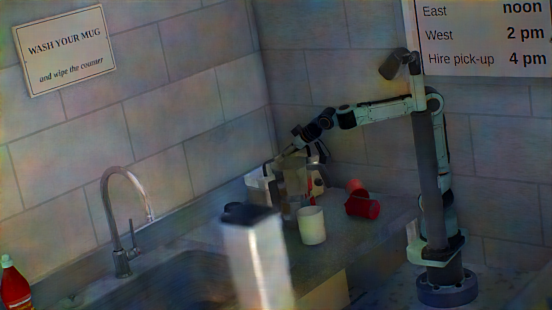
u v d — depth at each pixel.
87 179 2.548
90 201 2.562
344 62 2.809
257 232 0.596
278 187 2.682
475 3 2.407
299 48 2.920
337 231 2.624
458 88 2.553
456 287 2.368
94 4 2.523
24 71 2.356
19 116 2.370
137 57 2.651
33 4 2.376
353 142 2.897
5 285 2.280
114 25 2.580
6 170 2.352
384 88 2.735
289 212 2.687
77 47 2.473
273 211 0.605
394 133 2.768
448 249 2.267
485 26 2.410
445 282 2.376
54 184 2.467
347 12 2.734
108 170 2.435
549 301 0.699
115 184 2.625
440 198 2.228
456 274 2.375
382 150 2.825
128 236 2.659
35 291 2.431
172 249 2.707
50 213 2.464
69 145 2.494
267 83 3.076
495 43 2.407
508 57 2.394
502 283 2.443
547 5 2.269
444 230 2.253
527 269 2.601
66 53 2.448
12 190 2.370
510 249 2.618
